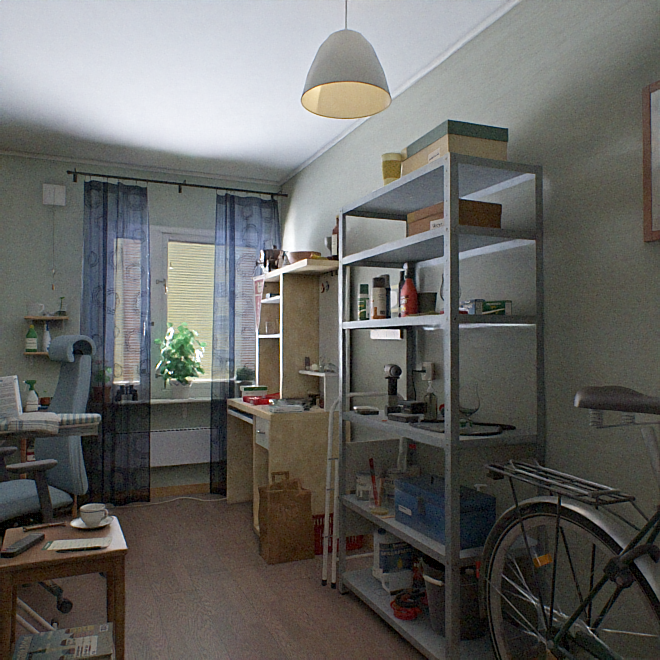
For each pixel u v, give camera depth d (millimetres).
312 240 4234
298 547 3149
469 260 2542
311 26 2494
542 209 2122
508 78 2322
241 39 2602
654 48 1735
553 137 2100
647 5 1758
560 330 2062
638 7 1786
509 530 1762
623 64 1833
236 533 3609
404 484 2314
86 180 4302
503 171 2182
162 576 2942
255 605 2617
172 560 3159
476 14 2402
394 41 2618
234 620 2475
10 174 4107
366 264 2842
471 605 2116
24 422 2114
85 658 1779
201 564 3102
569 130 2032
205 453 4509
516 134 2277
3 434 2214
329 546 3267
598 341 1911
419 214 2290
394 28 2510
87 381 2858
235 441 4295
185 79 2996
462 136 2119
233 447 4288
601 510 1895
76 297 4261
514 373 2275
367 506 2577
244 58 2775
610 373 1868
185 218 4581
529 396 2199
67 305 4236
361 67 1959
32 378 4138
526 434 2087
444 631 2153
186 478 4547
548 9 2128
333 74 1950
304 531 3157
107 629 1943
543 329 2114
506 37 2335
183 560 3159
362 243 3494
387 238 3214
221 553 3265
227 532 3628
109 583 2045
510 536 1760
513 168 2076
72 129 3698
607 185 1885
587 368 1951
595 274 1925
